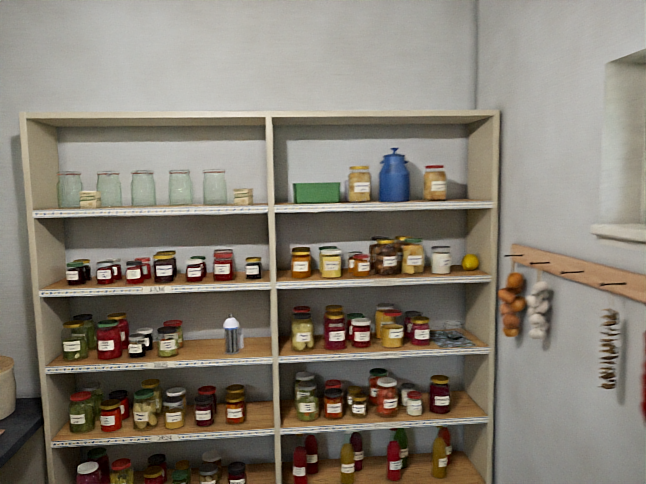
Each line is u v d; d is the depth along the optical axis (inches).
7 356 93.75
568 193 69.28
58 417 90.28
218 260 87.80
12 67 91.66
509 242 86.94
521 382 84.03
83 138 94.02
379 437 105.41
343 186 99.11
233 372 101.26
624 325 58.89
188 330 99.58
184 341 98.03
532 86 77.97
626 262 58.27
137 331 91.97
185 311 99.12
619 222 63.14
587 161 64.93
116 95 93.70
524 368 82.88
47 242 87.78
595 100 63.01
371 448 105.52
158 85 94.14
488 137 90.05
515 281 79.35
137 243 96.93
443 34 97.58
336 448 104.87
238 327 93.96
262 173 97.51
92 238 96.11
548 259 73.41
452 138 99.92
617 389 60.40
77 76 92.77
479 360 96.72
